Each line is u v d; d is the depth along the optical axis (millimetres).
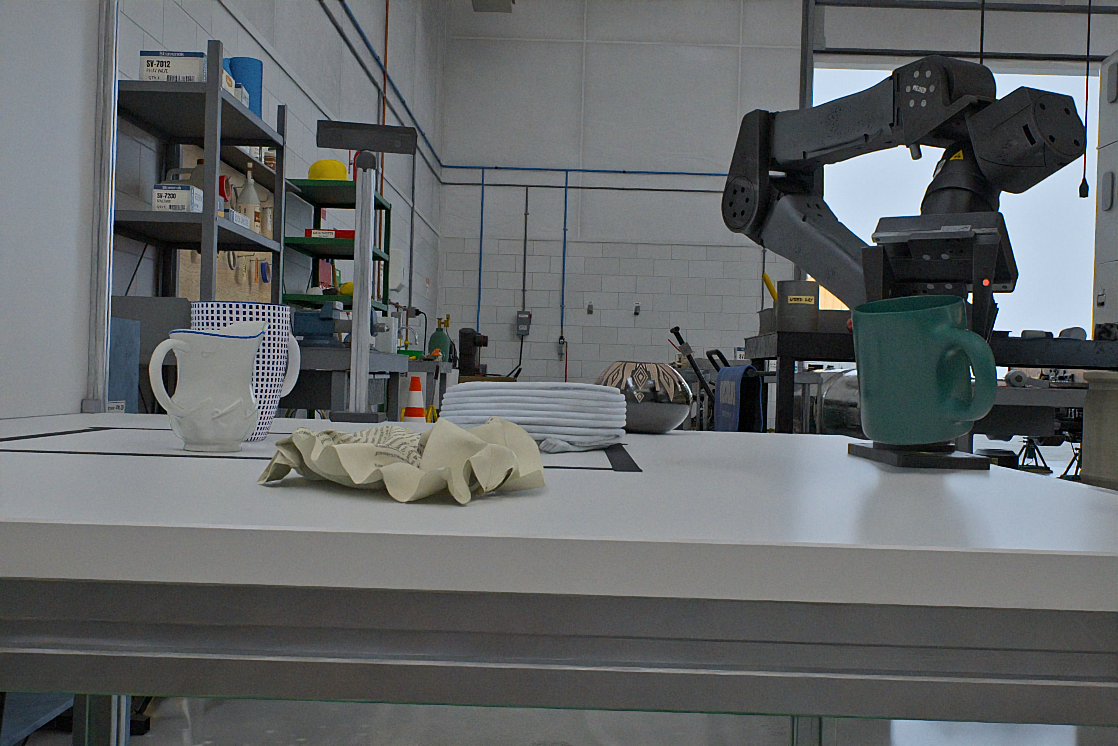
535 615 519
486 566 509
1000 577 508
